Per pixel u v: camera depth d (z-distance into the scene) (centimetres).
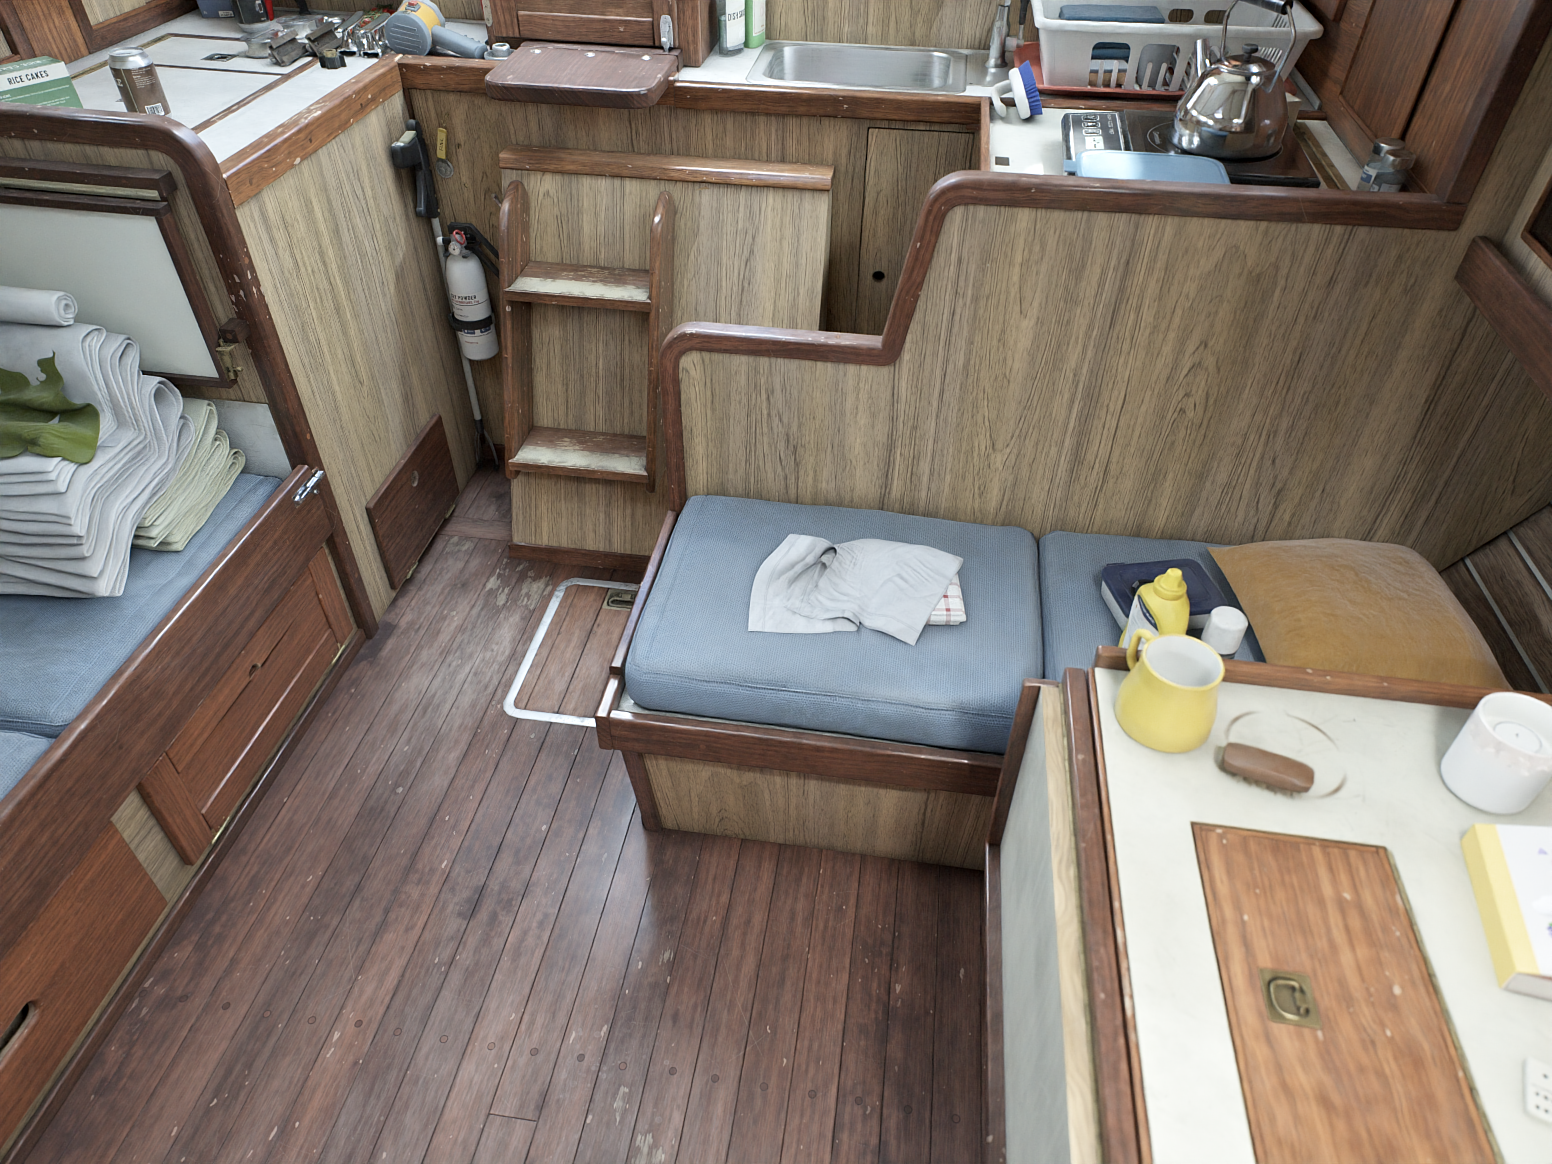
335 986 164.4
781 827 178.7
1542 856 95.0
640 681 150.6
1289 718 112.6
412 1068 155.0
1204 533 173.9
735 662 149.5
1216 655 107.2
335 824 187.1
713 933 171.5
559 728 204.3
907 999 163.4
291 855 182.3
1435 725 112.2
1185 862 98.9
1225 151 158.8
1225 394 157.0
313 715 204.8
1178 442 163.5
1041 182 140.8
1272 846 100.4
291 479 187.9
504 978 165.5
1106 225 143.3
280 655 191.7
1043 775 111.3
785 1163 145.6
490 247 228.5
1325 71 195.5
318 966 166.9
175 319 170.1
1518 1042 86.6
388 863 181.1
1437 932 93.8
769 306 216.9
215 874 179.4
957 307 154.2
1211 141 158.9
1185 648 110.1
